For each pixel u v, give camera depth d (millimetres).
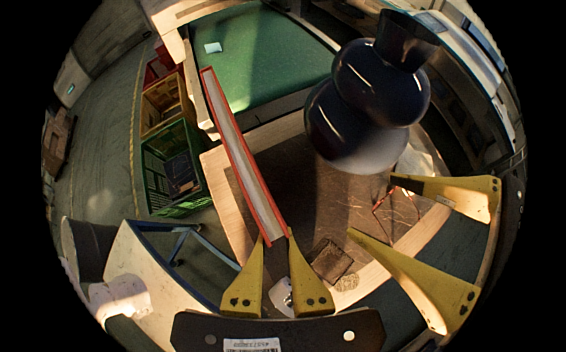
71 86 1521
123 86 1768
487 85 619
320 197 445
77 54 1067
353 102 234
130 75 1853
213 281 978
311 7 2353
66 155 1399
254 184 146
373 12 1866
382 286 934
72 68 1202
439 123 1424
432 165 458
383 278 359
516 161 603
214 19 852
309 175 466
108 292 207
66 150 1310
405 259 60
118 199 1171
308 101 363
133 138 1403
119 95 1699
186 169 1082
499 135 605
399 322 788
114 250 400
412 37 130
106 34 1490
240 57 657
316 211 432
